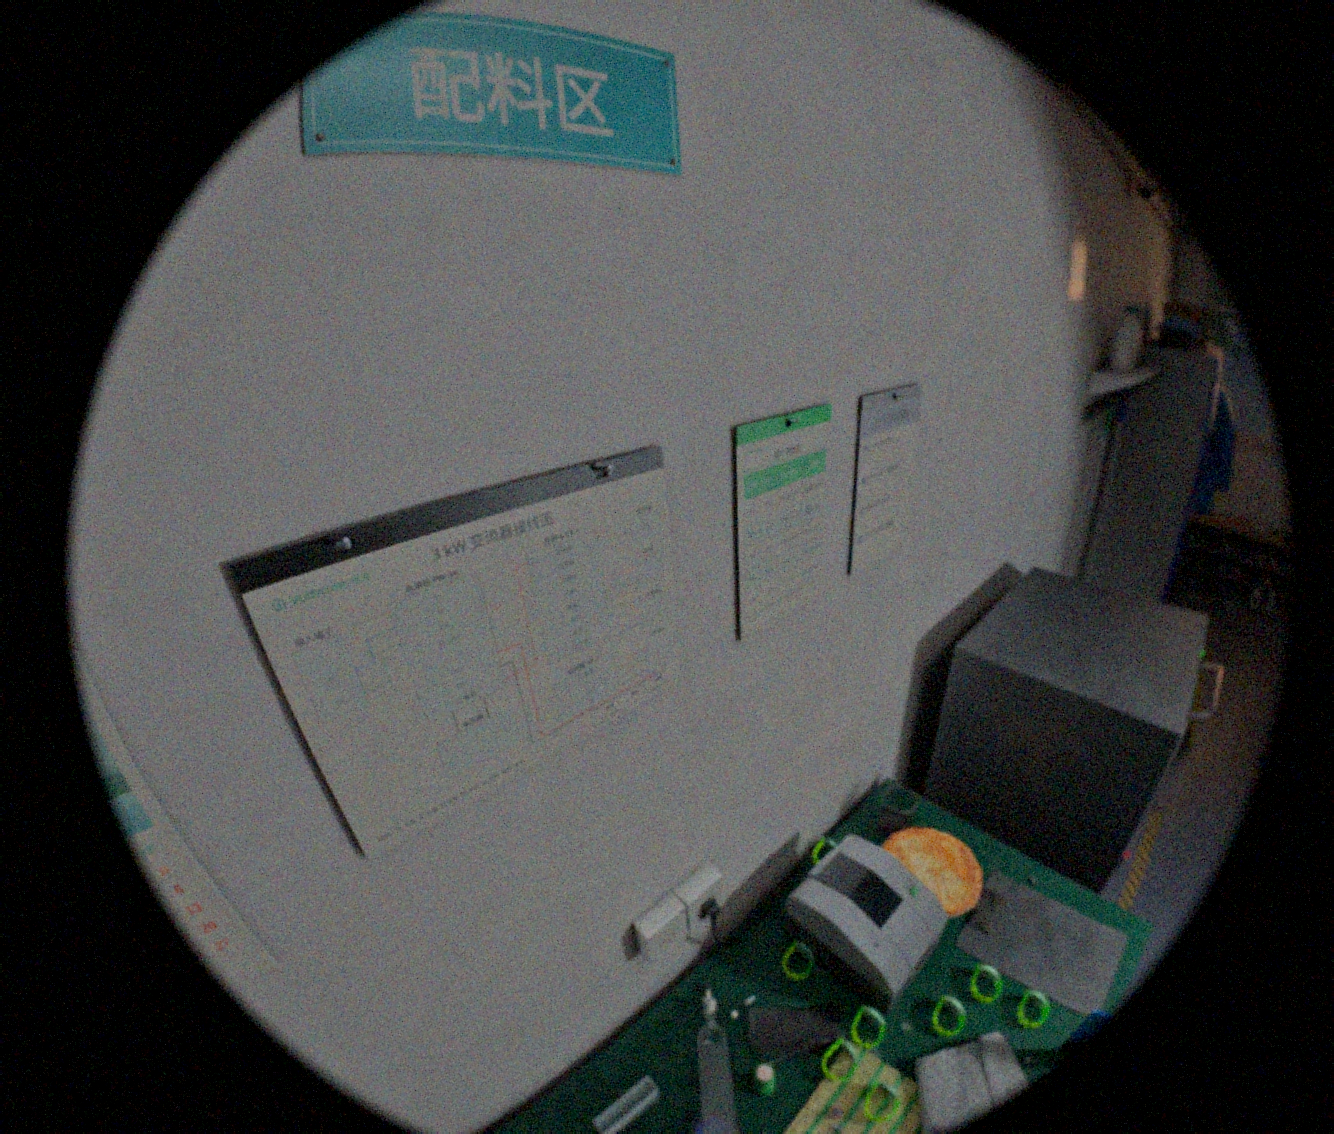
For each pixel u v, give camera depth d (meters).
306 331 0.362
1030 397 1.455
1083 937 0.946
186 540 0.345
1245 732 2.295
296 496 0.389
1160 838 1.901
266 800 0.426
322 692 0.431
